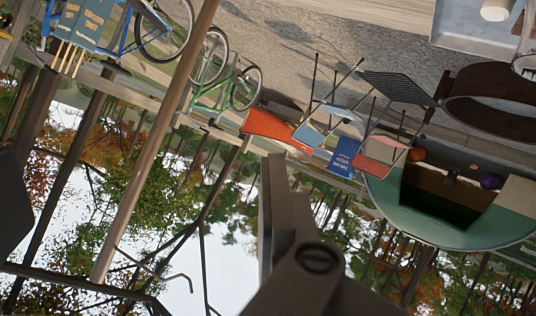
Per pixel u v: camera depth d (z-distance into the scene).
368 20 0.604
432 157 5.219
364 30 2.415
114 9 3.531
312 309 0.062
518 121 2.623
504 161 3.705
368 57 2.854
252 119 5.365
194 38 1.450
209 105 5.527
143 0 2.775
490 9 0.392
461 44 0.524
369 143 4.452
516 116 2.636
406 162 6.193
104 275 1.483
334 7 0.608
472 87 2.170
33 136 6.517
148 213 15.414
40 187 16.865
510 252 6.274
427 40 2.194
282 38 3.259
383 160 4.421
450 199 5.807
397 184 4.423
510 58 0.498
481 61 2.173
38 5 2.928
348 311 0.069
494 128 2.682
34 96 6.417
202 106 4.161
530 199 3.763
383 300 0.072
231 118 6.241
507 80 2.020
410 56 2.516
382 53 2.665
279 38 3.293
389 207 4.587
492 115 2.694
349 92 4.132
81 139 10.817
